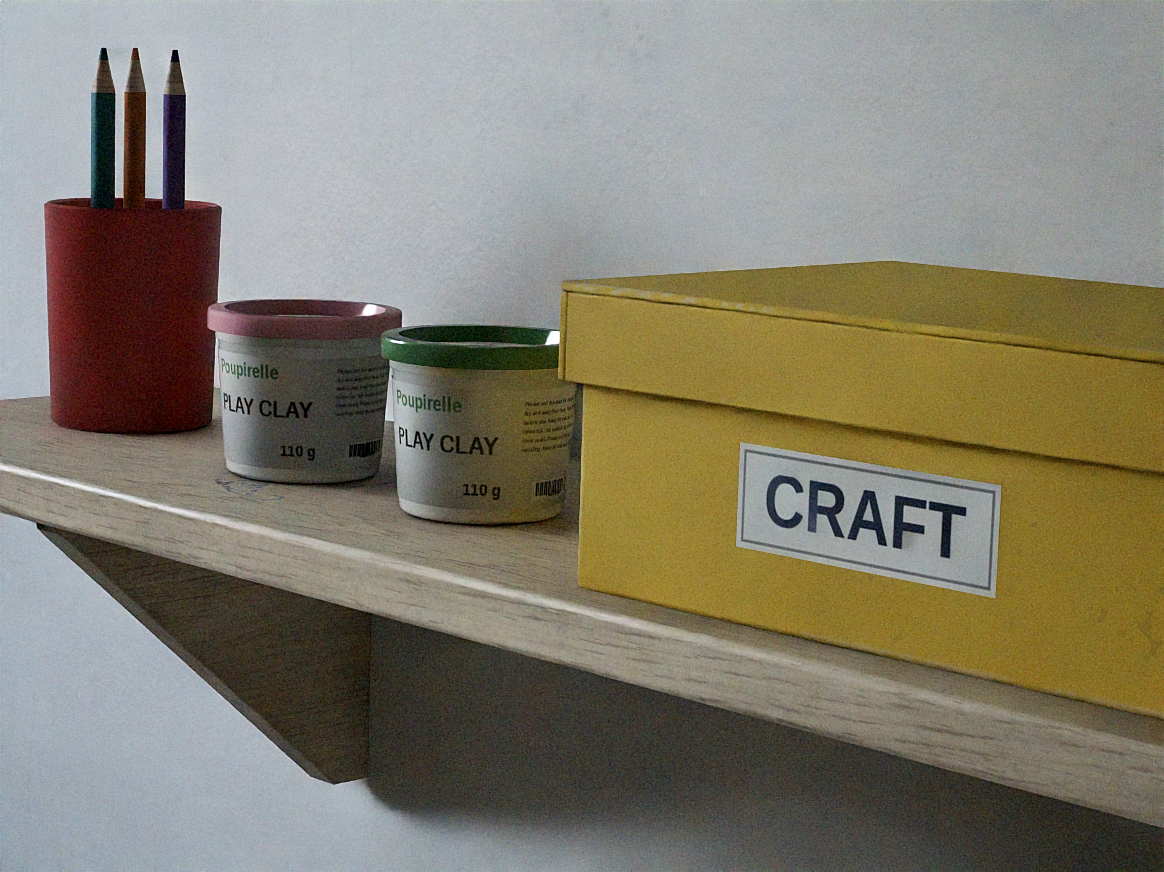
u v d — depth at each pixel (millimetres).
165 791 1316
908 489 735
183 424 1115
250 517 929
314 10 1188
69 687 1370
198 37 1250
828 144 983
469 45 1117
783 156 999
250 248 1234
